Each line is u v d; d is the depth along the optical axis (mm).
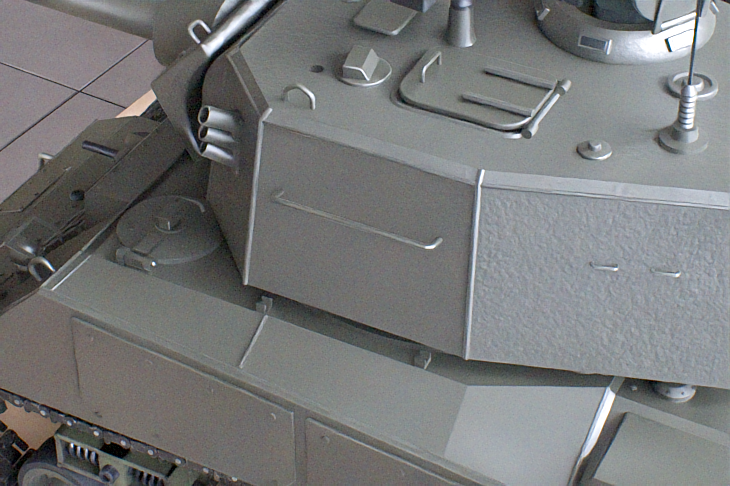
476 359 464
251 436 488
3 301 537
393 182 455
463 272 455
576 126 459
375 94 472
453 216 450
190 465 519
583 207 440
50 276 512
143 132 589
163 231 515
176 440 505
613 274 447
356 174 459
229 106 495
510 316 457
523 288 453
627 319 451
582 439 458
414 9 467
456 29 489
